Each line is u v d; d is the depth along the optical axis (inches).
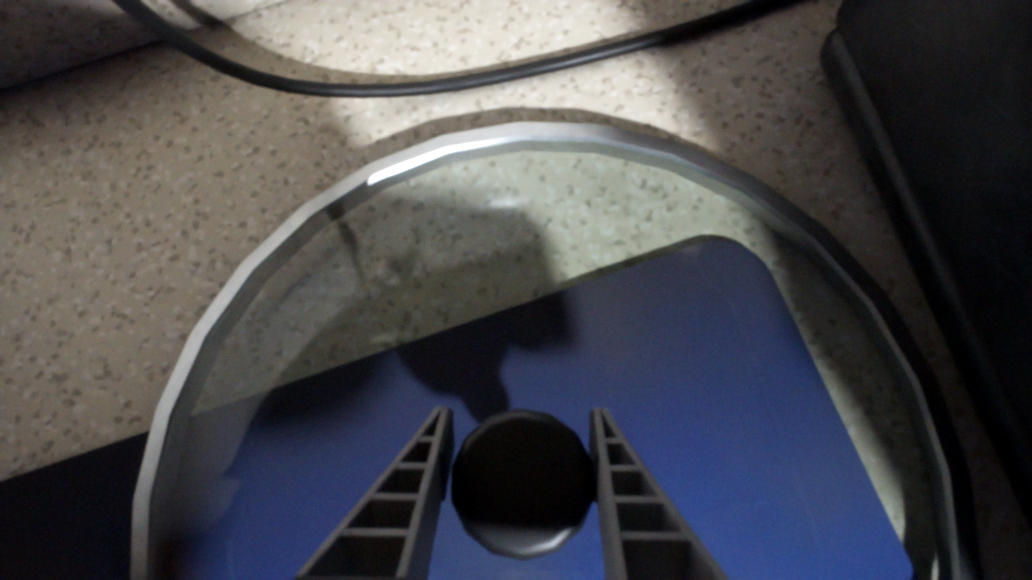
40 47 11.84
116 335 10.85
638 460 7.04
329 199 10.63
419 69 11.88
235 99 12.01
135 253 11.26
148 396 10.50
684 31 11.43
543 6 12.06
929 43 8.03
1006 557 8.87
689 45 11.57
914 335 9.81
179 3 11.86
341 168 11.42
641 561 6.04
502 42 11.90
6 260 11.42
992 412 8.60
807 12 11.57
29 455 10.37
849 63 9.99
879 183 9.82
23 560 9.76
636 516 6.48
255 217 11.28
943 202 8.50
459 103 11.61
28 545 9.82
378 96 11.37
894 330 9.30
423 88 11.44
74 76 12.45
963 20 7.40
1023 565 8.83
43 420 10.52
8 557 9.80
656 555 6.01
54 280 11.23
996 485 9.13
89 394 10.59
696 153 10.37
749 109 11.11
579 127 10.67
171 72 12.30
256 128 11.79
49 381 10.71
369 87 11.28
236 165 11.61
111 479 10.01
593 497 7.34
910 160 8.95
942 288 9.02
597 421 7.76
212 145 11.77
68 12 11.38
